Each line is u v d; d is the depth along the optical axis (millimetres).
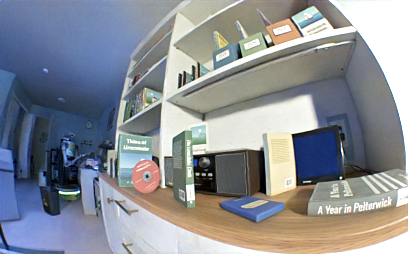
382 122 178
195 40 690
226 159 369
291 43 300
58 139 2735
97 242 751
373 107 216
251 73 444
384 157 169
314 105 464
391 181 78
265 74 447
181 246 227
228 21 563
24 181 1121
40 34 571
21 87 1074
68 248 445
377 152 210
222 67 439
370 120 245
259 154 419
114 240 593
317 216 143
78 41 1075
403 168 83
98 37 1167
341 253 69
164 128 588
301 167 373
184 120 698
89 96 2542
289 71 417
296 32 301
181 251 224
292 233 123
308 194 260
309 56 326
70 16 671
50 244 329
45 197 790
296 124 504
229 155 366
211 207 281
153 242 304
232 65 414
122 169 484
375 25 222
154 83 966
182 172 316
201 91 543
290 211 195
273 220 176
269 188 329
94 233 886
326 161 319
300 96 506
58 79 1593
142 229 348
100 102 2945
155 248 295
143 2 917
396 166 110
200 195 401
